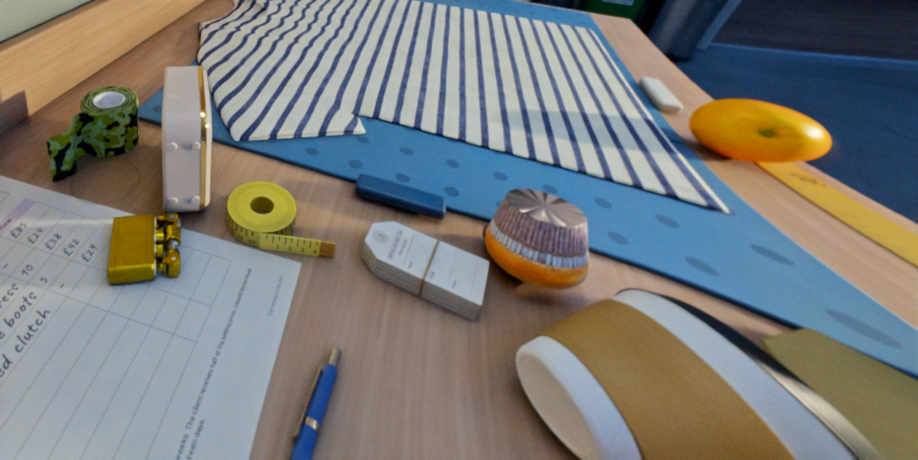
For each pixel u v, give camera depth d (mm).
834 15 3939
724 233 454
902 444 332
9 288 353
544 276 356
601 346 287
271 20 820
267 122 546
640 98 667
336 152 515
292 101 592
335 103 598
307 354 324
